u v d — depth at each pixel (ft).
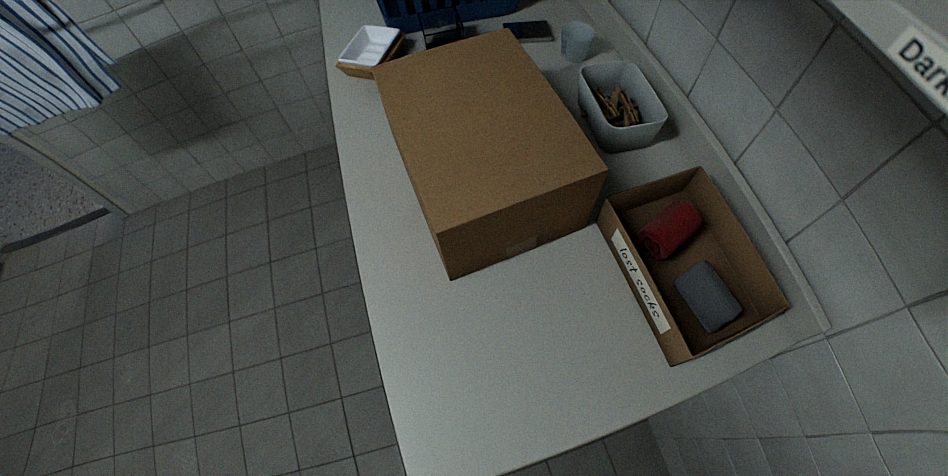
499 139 1.618
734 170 1.918
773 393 2.135
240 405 4.321
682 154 2.201
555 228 1.844
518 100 1.713
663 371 1.690
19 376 4.337
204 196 5.608
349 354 4.612
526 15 2.755
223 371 4.489
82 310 4.784
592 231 1.990
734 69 1.792
